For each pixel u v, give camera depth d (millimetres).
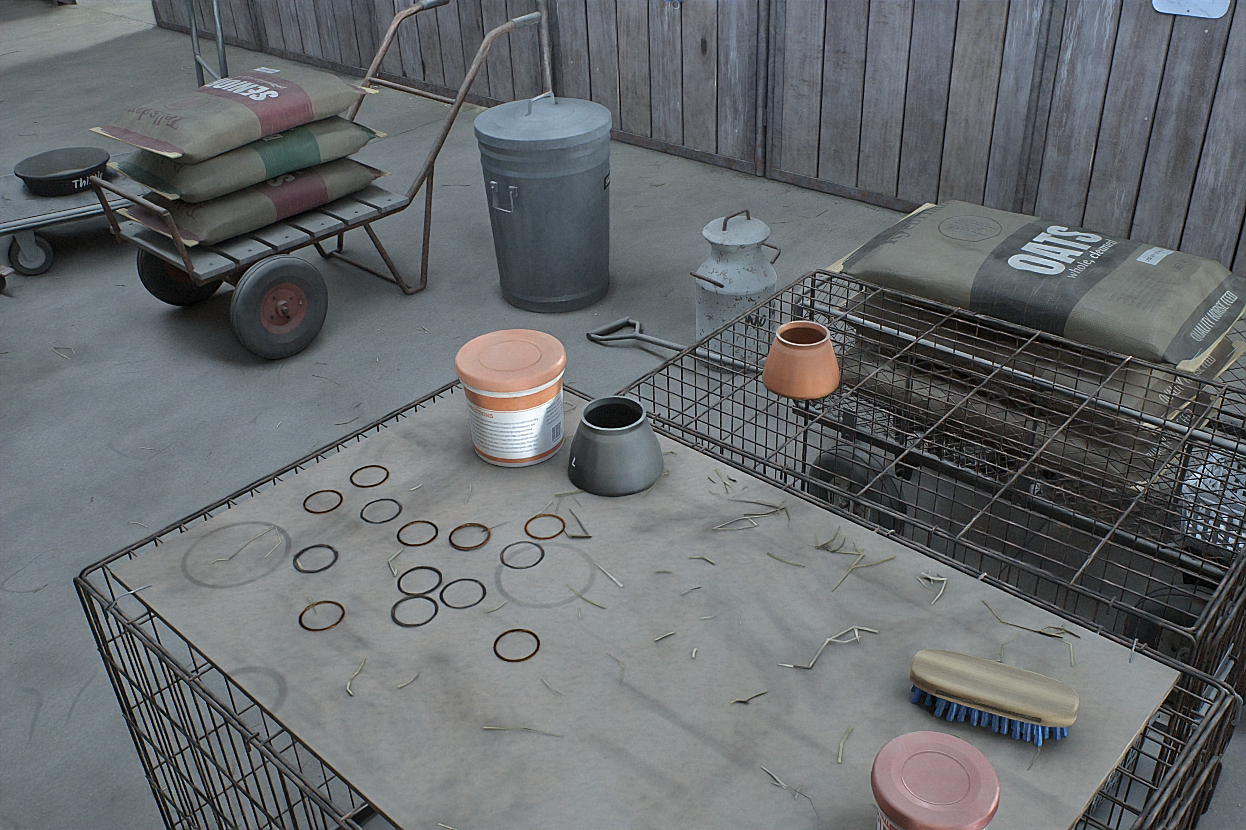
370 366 3584
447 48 5713
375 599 1434
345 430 3272
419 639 1370
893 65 4210
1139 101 3635
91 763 2267
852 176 4528
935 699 1253
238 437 3265
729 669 1306
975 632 1340
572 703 1272
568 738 1230
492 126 3606
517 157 3541
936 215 2487
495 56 5506
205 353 3702
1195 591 2036
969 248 2341
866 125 4391
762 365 3457
